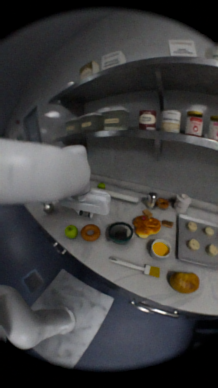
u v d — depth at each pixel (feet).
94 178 3.459
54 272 3.019
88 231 1.664
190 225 1.438
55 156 0.353
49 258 3.540
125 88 1.505
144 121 1.409
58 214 2.044
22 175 0.266
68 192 0.467
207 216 1.635
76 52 1.474
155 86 1.253
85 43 1.199
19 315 0.232
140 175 2.587
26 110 4.274
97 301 0.924
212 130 0.906
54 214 2.041
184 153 1.738
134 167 2.582
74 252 1.306
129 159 2.556
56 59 1.820
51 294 0.939
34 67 2.071
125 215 1.979
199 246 1.055
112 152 2.726
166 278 0.871
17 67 1.600
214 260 0.830
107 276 1.003
